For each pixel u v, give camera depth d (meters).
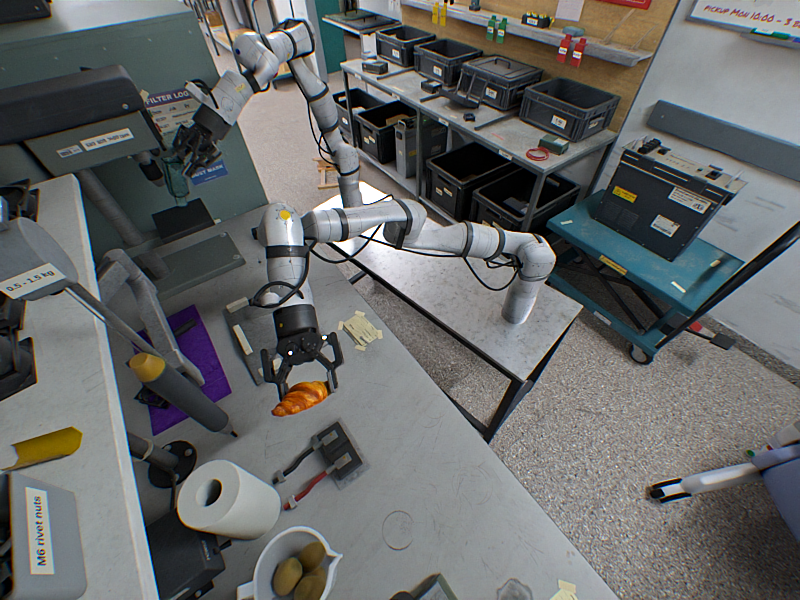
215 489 0.583
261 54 0.800
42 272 0.288
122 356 0.944
